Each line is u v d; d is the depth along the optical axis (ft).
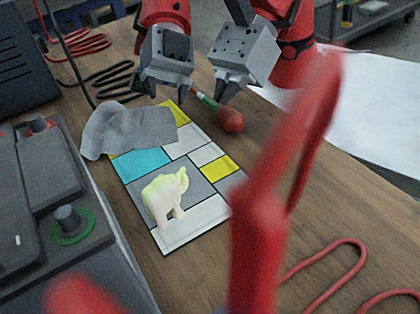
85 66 3.135
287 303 1.312
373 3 7.937
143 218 1.717
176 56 1.818
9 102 2.602
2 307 0.946
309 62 3.246
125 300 1.194
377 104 2.986
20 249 0.938
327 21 7.922
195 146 2.049
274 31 1.677
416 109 2.856
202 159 1.957
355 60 3.547
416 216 1.486
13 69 2.500
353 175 1.706
